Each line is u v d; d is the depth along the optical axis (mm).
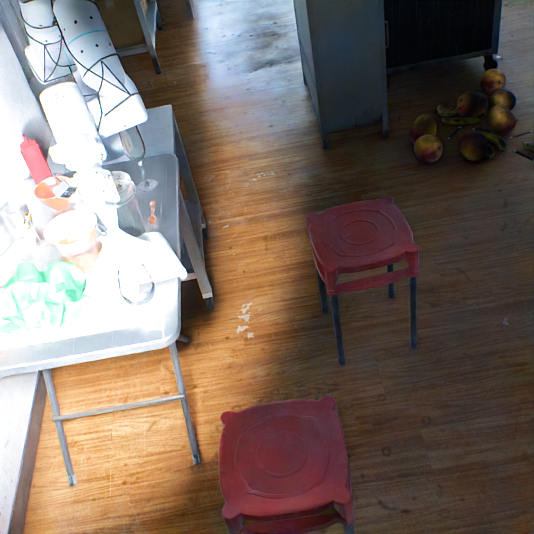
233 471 1553
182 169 2646
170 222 1817
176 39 4461
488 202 2796
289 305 2548
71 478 2109
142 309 1591
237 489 1519
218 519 1971
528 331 2286
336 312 2114
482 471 1950
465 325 2347
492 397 2123
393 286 2450
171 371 2405
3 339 1590
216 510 1992
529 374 2162
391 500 1930
